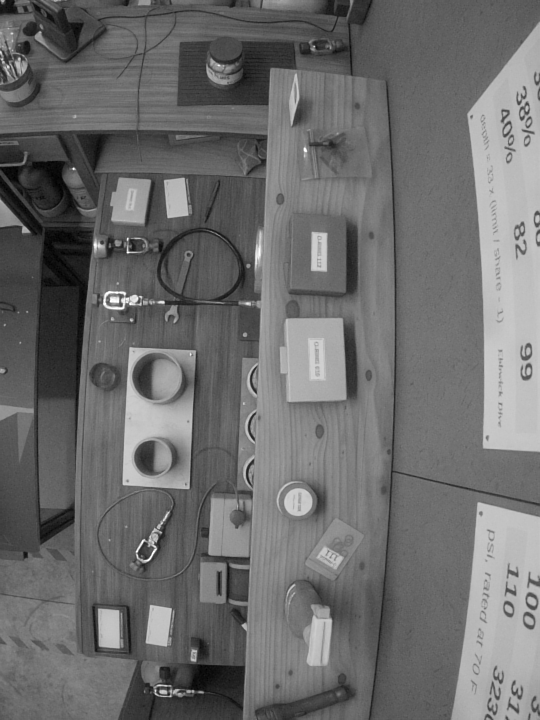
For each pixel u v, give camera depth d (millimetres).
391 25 988
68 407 2166
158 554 1486
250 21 1358
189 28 1349
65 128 1295
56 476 2133
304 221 952
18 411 1611
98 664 2271
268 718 847
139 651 1449
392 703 798
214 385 1547
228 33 1353
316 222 953
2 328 1635
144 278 1568
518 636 468
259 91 1332
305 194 995
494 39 561
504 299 573
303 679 899
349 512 938
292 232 949
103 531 1484
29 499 1584
